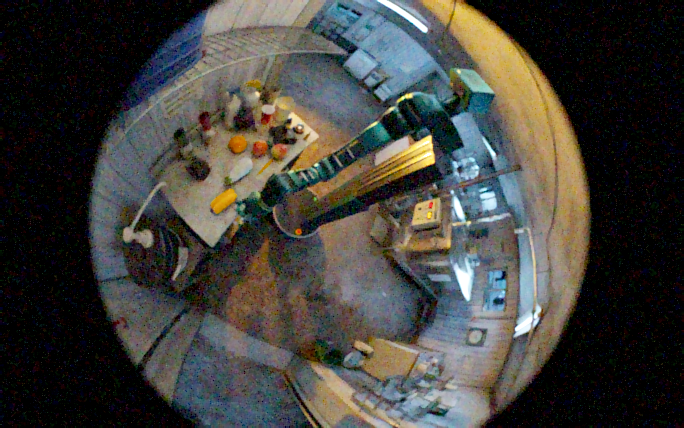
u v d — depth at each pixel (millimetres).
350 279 1912
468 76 174
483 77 561
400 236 2039
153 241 283
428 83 3914
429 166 443
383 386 823
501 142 1275
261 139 704
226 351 888
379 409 558
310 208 1434
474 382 777
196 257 623
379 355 1532
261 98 713
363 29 1965
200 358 664
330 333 1593
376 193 681
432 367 1394
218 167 559
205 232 495
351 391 835
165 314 400
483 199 3299
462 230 1691
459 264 1473
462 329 1847
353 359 1475
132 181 193
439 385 1084
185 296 776
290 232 1347
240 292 1176
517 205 1414
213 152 546
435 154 455
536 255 657
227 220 563
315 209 1261
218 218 539
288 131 749
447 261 1362
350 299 1853
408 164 533
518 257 1586
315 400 669
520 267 1378
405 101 351
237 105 487
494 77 372
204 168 482
